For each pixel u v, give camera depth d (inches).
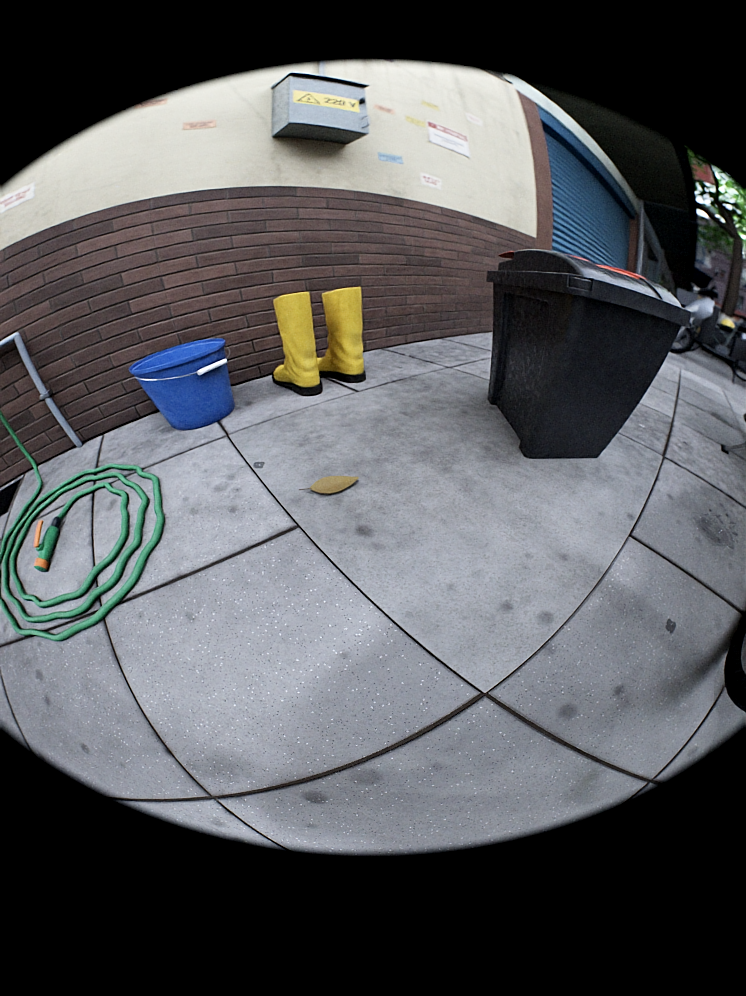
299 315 26.22
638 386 15.61
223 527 17.99
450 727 7.17
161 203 15.25
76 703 4.83
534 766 3.97
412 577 14.82
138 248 18.57
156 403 26.11
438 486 20.76
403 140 18.86
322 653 11.08
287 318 26.45
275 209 23.71
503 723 6.89
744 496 15.36
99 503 19.60
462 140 20.47
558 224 57.02
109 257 17.12
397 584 14.50
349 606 13.42
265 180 19.13
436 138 19.35
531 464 22.28
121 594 12.34
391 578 14.84
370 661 10.70
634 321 11.67
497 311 23.50
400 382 36.66
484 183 32.01
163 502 19.92
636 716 4.65
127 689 7.30
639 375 14.84
